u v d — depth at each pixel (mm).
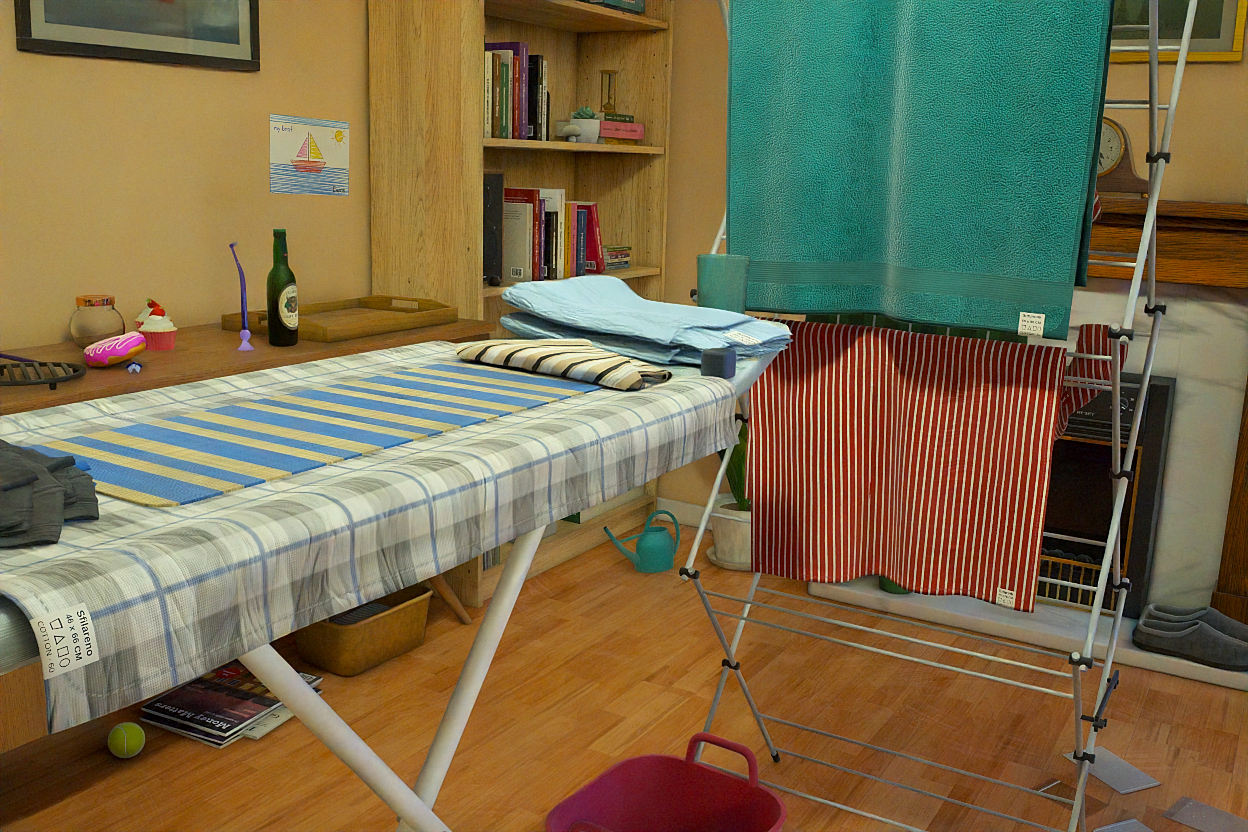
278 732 2231
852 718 2357
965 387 1505
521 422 842
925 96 1410
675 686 2485
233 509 610
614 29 3359
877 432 1596
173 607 525
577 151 3419
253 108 2525
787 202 1520
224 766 2097
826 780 2112
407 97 2735
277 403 877
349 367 1038
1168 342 2784
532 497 766
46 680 470
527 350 1033
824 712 2381
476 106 2634
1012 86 1364
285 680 795
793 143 1505
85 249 2223
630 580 3115
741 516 3165
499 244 2881
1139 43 2708
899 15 1428
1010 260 1399
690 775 1715
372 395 916
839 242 1512
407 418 838
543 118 2900
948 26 1386
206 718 2207
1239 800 2060
